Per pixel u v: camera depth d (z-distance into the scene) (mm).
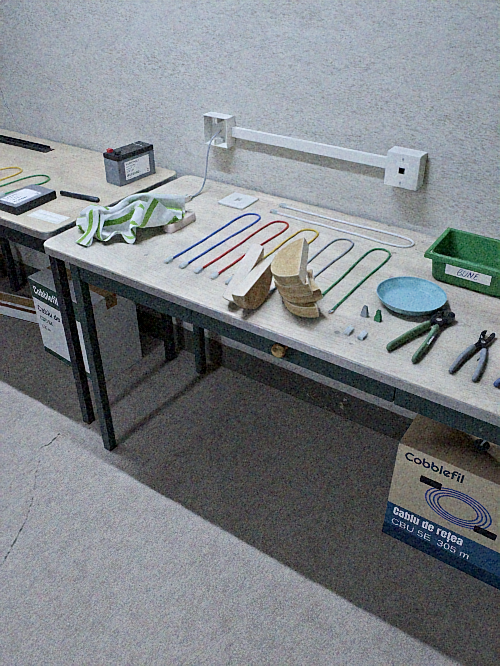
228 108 1751
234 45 1642
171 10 1700
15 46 2127
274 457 1932
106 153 1826
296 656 1407
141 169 1894
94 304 2058
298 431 2029
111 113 2020
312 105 1598
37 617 1484
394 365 1119
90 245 1525
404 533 1645
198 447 1968
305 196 1746
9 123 2352
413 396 1156
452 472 1447
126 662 1395
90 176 1929
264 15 1552
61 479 1854
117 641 1436
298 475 1870
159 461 1917
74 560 1620
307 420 2073
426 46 1368
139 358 2345
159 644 1431
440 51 1357
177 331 2375
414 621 1477
